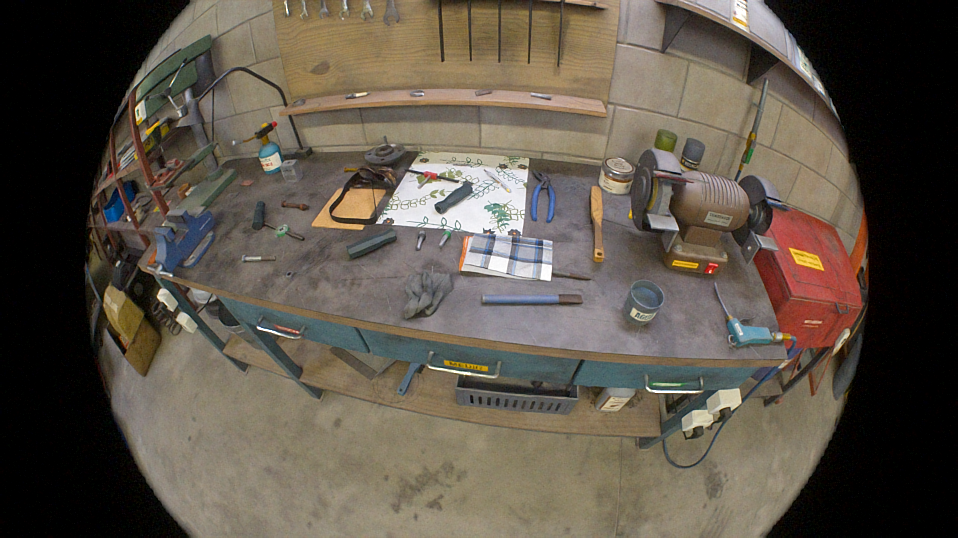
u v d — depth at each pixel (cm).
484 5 71.0
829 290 59.1
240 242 82.6
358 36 80.8
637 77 79.4
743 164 83.4
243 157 123.6
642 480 109.7
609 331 61.4
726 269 71.4
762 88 62.8
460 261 72.5
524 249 76.5
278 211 91.6
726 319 61.3
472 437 128.5
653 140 92.8
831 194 76.5
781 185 87.3
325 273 73.4
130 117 58.1
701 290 67.2
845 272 63.0
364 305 67.1
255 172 111.7
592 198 84.3
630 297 60.0
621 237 79.7
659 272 71.4
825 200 80.5
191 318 106.8
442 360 74.0
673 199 65.3
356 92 95.6
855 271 63.7
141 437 98.8
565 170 101.3
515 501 109.4
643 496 104.7
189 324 105.5
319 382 121.5
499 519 104.5
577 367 72.4
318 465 117.1
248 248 80.6
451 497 111.1
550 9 68.9
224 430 121.6
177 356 147.1
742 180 64.4
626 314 62.6
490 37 78.0
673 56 71.3
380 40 81.7
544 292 68.5
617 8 64.0
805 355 121.6
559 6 67.7
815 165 73.3
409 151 112.1
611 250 76.5
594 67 78.8
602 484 111.1
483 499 110.4
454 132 105.0
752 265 72.1
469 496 111.3
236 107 103.9
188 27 66.6
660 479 108.5
